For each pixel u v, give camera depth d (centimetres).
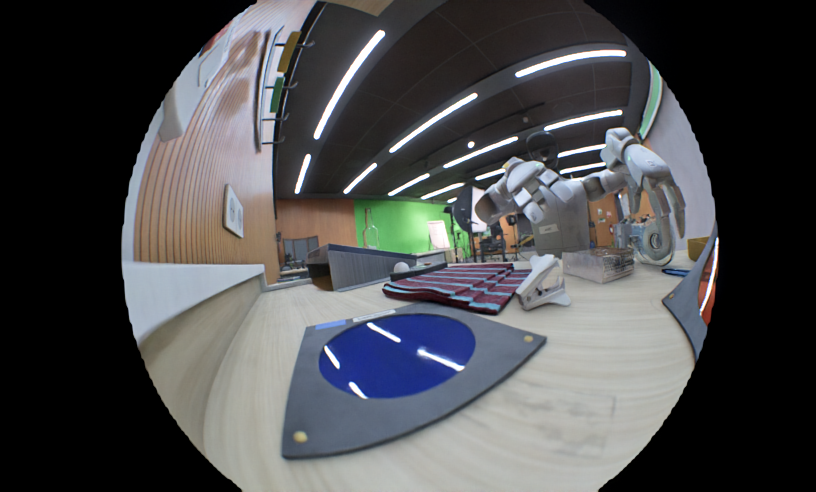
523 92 154.1
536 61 95.9
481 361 9.2
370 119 204.7
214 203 15.6
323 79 113.2
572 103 147.9
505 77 131.7
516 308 16.6
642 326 5.7
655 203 10.0
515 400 5.9
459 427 5.2
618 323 7.7
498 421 5.0
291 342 13.6
